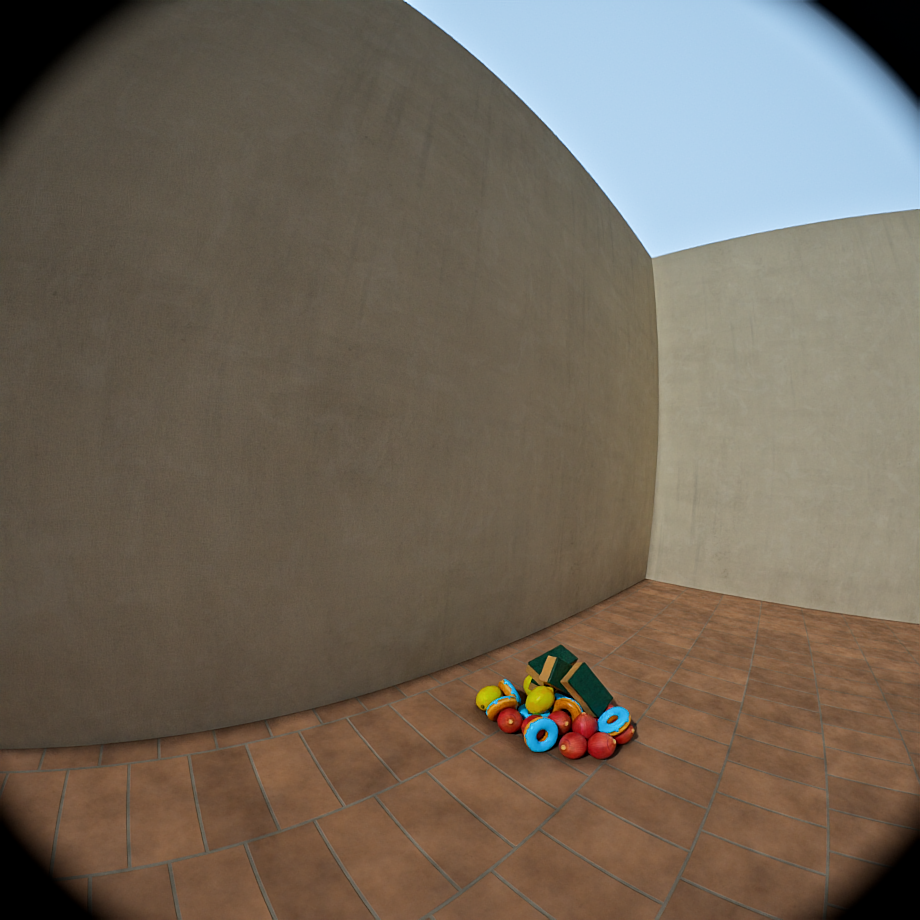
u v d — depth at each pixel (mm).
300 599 825
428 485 1098
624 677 1124
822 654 1080
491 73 1219
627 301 2195
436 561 1130
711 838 414
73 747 402
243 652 717
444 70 1023
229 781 506
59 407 447
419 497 1076
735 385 2183
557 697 963
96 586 500
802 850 311
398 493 1024
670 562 2465
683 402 2483
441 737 792
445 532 1152
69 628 450
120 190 454
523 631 1480
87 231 428
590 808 550
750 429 2097
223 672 679
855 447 1552
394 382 998
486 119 1207
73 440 472
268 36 561
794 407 1866
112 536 530
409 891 356
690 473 2416
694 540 2347
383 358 969
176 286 587
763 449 2023
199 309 629
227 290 666
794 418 1865
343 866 385
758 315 2036
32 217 336
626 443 2160
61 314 427
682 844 417
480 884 379
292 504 812
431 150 1023
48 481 437
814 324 1735
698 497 2356
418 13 890
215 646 672
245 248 679
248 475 736
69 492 468
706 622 1623
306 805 504
